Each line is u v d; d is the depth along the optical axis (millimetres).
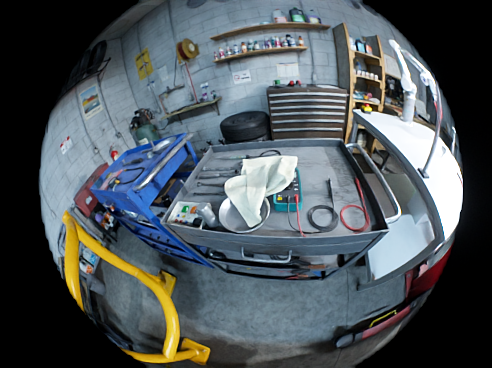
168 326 401
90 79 721
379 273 529
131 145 2098
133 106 1971
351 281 723
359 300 579
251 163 619
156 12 631
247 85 1731
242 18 998
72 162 860
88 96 865
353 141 1021
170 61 1487
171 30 1064
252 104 1921
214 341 550
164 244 841
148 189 500
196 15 916
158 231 567
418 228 566
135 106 2021
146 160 648
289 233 356
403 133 522
